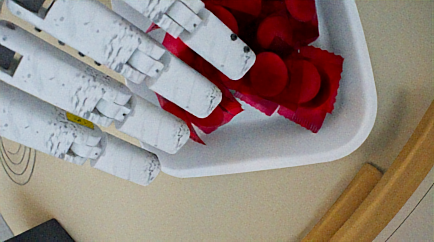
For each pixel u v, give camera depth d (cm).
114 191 21.3
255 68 12.2
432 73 11.4
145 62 9.2
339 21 11.1
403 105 12.3
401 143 12.7
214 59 10.2
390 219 11.3
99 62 8.3
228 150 14.4
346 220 13.3
